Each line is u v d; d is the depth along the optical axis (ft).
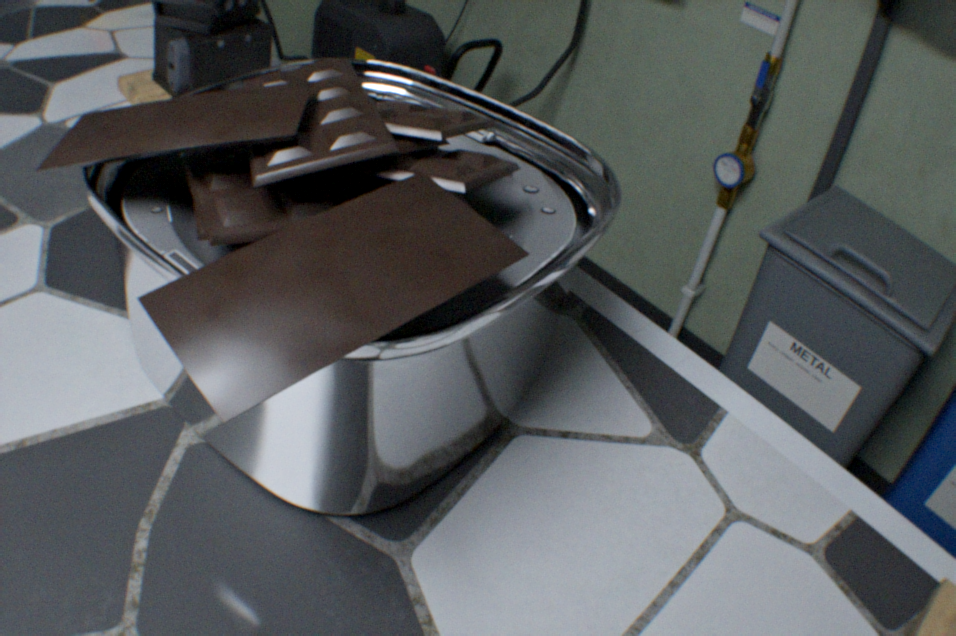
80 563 0.929
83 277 1.428
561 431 1.340
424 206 0.960
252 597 0.965
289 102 1.066
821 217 3.952
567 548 1.137
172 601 0.926
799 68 4.506
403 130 1.094
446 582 1.052
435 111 1.201
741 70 4.848
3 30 2.582
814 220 3.898
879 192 4.374
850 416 3.707
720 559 1.157
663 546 1.165
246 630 0.921
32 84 2.153
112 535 0.984
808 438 3.976
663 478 1.287
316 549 1.055
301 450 0.990
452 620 1.001
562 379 1.451
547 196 1.284
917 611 1.093
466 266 0.889
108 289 1.415
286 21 7.226
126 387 1.222
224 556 1.008
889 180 4.289
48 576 0.894
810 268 3.587
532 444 1.304
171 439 1.157
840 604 1.100
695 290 5.640
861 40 4.087
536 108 6.422
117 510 1.021
